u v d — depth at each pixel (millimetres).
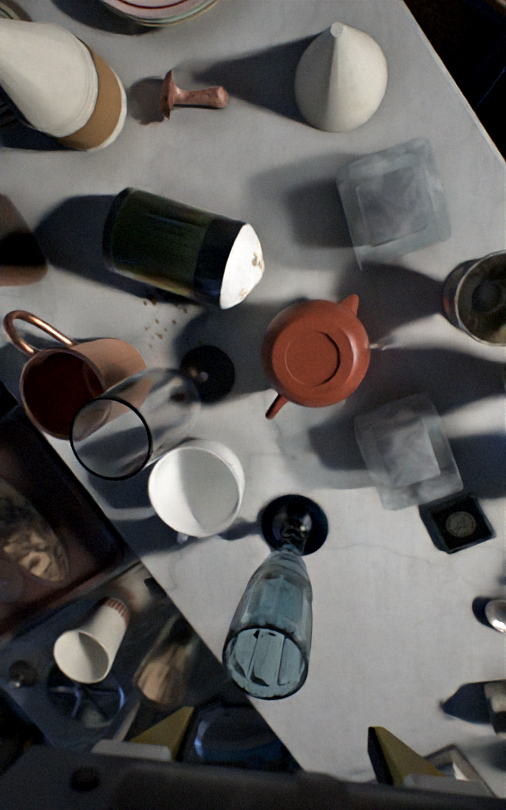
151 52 443
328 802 84
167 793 86
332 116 411
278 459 513
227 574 557
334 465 504
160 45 440
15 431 692
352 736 579
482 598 508
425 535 504
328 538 524
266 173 449
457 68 1175
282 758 742
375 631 540
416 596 521
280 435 507
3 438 698
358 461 498
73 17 448
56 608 766
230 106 441
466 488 484
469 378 459
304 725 588
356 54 357
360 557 523
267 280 472
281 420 502
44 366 453
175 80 445
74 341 491
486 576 502
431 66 406
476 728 546
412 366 466
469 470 480
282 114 435
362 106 405
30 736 1044
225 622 573
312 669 567
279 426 504
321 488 512
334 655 557
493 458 473
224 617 572
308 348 400
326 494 513
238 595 561
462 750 556
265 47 425
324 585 538
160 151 462
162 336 504
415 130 419
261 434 510
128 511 562
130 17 415
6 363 545
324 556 530
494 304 429
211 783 89
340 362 396
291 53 423
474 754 554
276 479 519
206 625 579
